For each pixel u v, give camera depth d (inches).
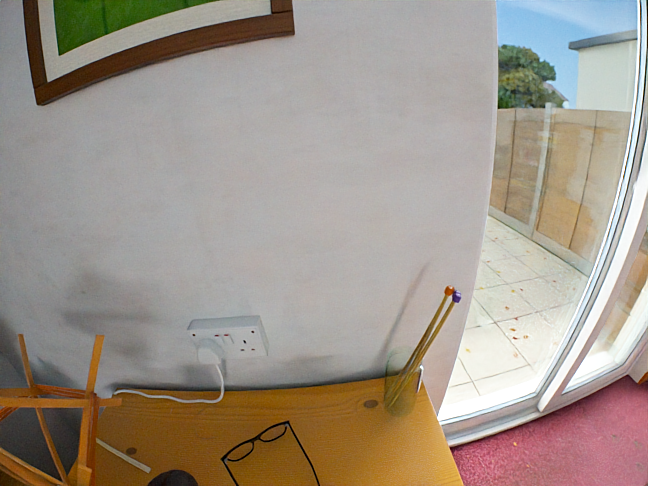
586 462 31.81
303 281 18.13
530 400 44.02
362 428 18.06
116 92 11.56
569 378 38.12
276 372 22.10
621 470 27.55
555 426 40.50
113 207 14.47
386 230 17.01
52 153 12.25
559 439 37.80
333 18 11.39
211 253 16.60
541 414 42.92
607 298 29.55
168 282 17.26
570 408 42.90
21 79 9.70
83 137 12.28
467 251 18.31
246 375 22.05
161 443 16.46
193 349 20.25
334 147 14.48
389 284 18.89
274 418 19.22
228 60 11.83
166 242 15.95
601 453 32.04
